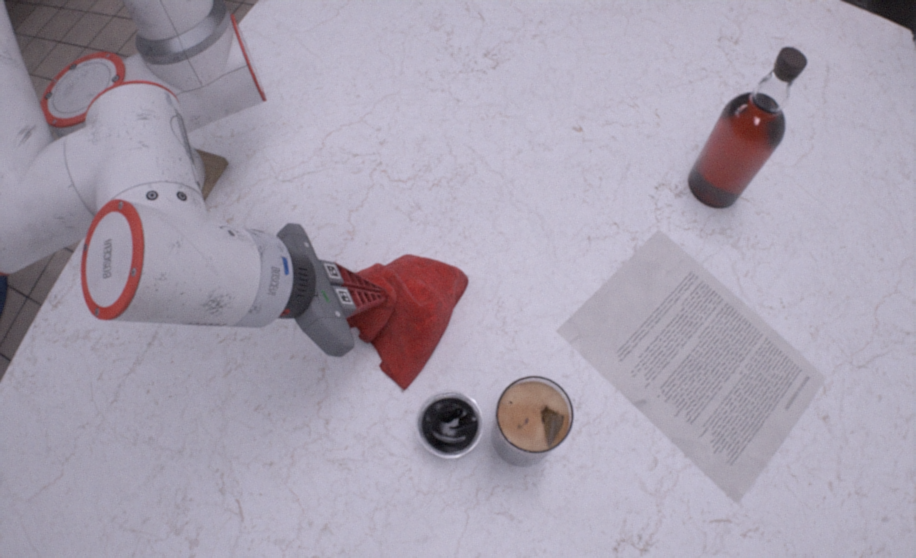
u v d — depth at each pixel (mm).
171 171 363
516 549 563
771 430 612
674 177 770
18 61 347
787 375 641
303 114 826
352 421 626
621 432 617
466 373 650
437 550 564
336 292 514
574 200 753
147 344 666
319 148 796
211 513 577
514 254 718
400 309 620
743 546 556
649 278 701
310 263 467
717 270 706
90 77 568
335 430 621
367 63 871
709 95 841
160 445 610
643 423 621
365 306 549
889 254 714
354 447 613
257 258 397
